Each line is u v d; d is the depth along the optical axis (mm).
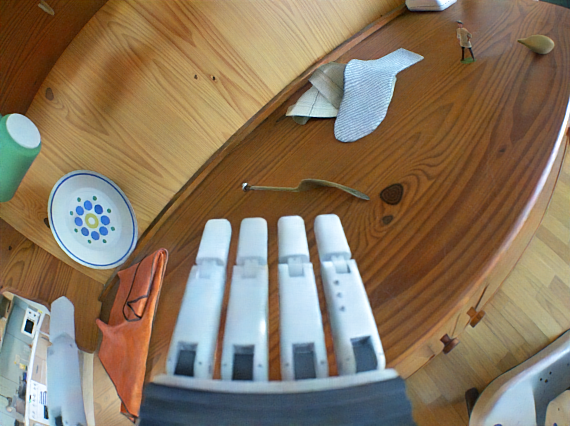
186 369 67
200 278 104
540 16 126
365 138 240
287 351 73
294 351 79
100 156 386
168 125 416
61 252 435
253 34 380
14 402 1022
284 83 457
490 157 141
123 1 251
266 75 435
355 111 268
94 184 393
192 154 466
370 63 289
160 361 242
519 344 471
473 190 141
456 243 133
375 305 148
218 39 364
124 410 217
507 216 115
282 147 329
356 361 69
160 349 254
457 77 199
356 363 68
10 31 87
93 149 373
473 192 140
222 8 331
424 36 280
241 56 397
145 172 444
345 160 241
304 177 265
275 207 267
